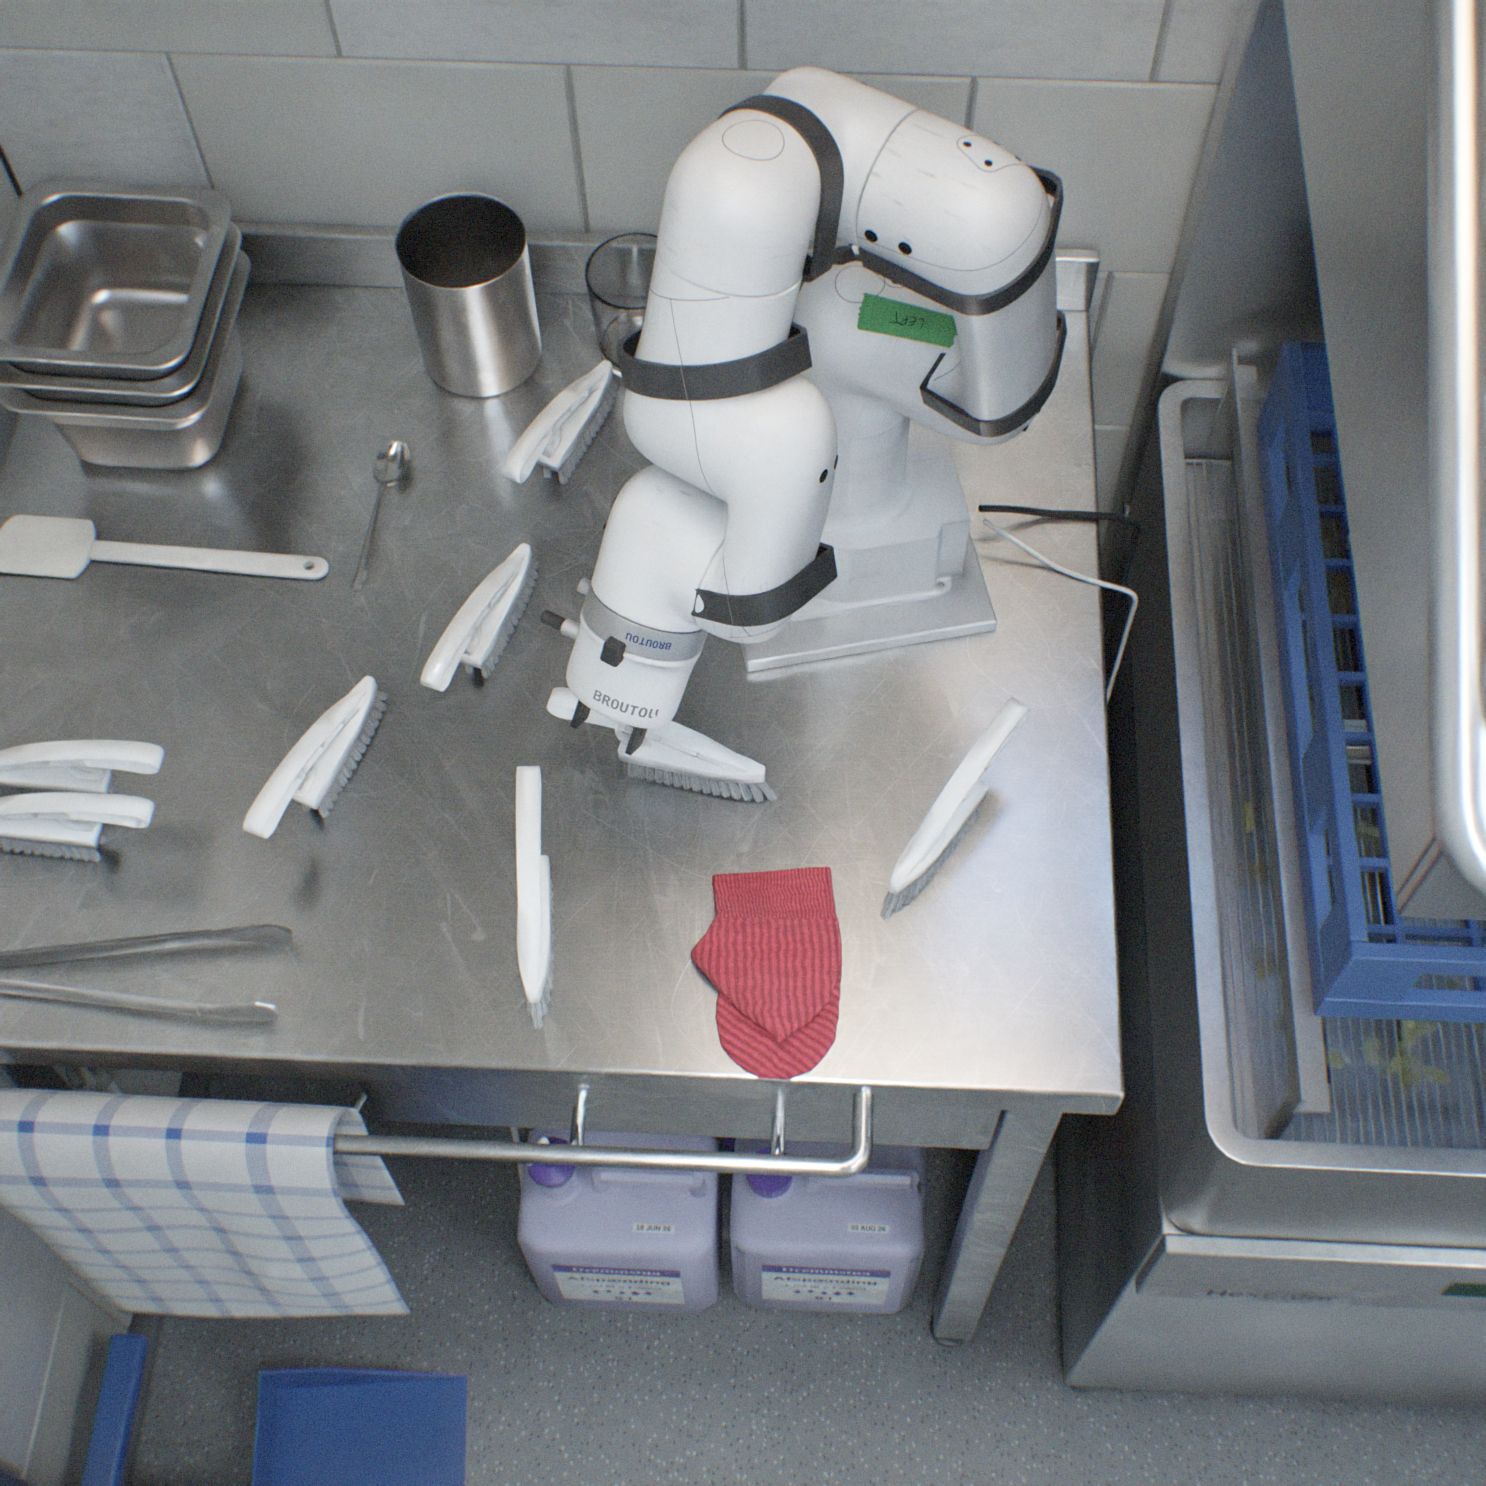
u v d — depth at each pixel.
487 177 1.542
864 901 1.341
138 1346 1.829
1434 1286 1.449
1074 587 1.470
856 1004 1.303
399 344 1.594
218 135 1.518
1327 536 1.608
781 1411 2.013
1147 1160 1.491
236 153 1.534
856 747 1.402
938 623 1.438
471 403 1.563
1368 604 0.957
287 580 1.478
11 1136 1.269
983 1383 2.026
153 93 1.484
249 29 1.426
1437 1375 1.777
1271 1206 1.345
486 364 1.531
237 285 1.495
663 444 1.077
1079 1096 1.273
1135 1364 1.801
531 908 1.274
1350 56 1.034
